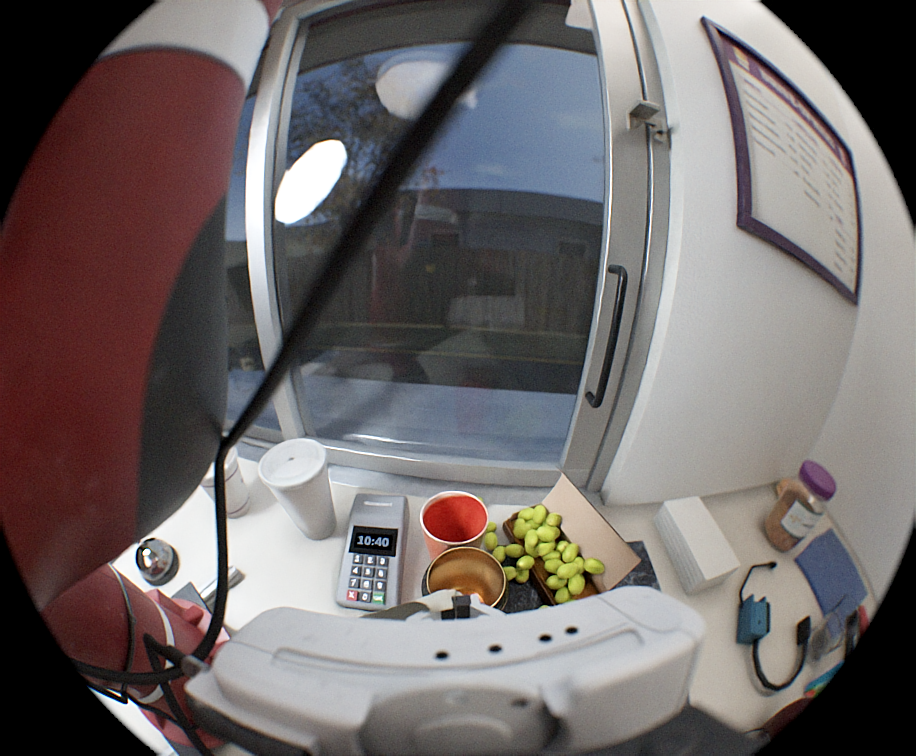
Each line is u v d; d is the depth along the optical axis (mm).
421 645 82
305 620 90
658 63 158
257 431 544
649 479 393
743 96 116
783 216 184
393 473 496
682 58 126
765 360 282
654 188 251
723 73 107
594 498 438
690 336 293
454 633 91
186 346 62
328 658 67
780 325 255
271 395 76
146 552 188
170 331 54
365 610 256
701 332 288
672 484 395
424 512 307
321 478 317
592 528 306
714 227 230
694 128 179
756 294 249
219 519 96
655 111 178
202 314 68
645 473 389
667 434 355
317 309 55
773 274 229
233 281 5231
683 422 344
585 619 87
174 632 97
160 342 51
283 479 321
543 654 70
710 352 296
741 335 277
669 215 262
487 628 94
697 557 251
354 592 261
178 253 50
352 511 349
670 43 117
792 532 204
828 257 170
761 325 264
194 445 71
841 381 246
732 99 125
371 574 283
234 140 59
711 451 360
